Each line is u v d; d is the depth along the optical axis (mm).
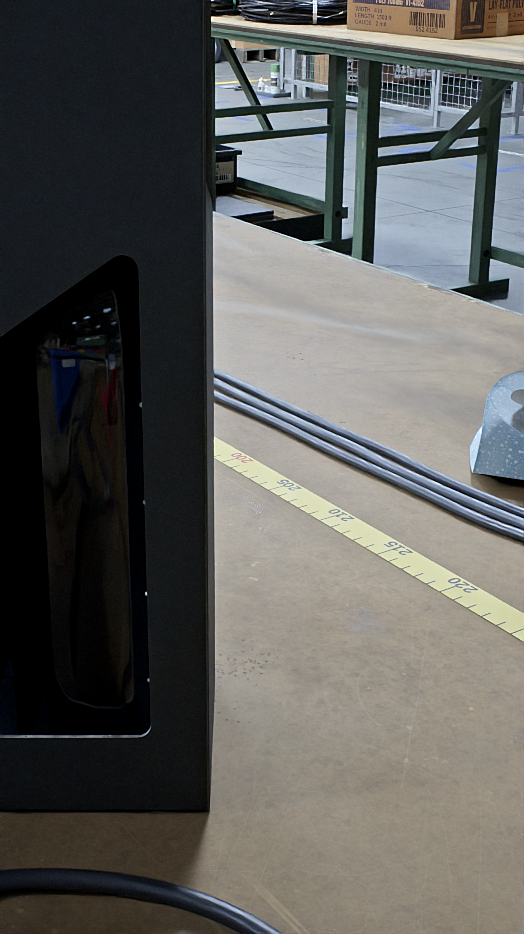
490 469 775
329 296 1162
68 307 434
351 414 891
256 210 4940
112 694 487
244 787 512
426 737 544
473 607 645
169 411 434
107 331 435
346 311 1119
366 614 639
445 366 987
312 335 1055
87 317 434
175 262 415
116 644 479
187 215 412
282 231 4964
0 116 404
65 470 453
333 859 474
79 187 409
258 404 895
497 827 491
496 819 495
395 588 664
